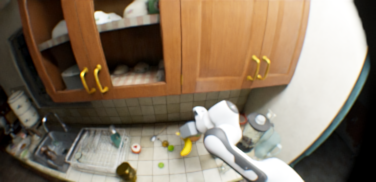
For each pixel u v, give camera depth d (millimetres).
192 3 296
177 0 290
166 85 446
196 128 513
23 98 647
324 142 1027
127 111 934
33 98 825
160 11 309
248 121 517
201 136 869
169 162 703
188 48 373
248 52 391
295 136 438
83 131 924
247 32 350
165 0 289
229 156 291
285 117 533
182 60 395
